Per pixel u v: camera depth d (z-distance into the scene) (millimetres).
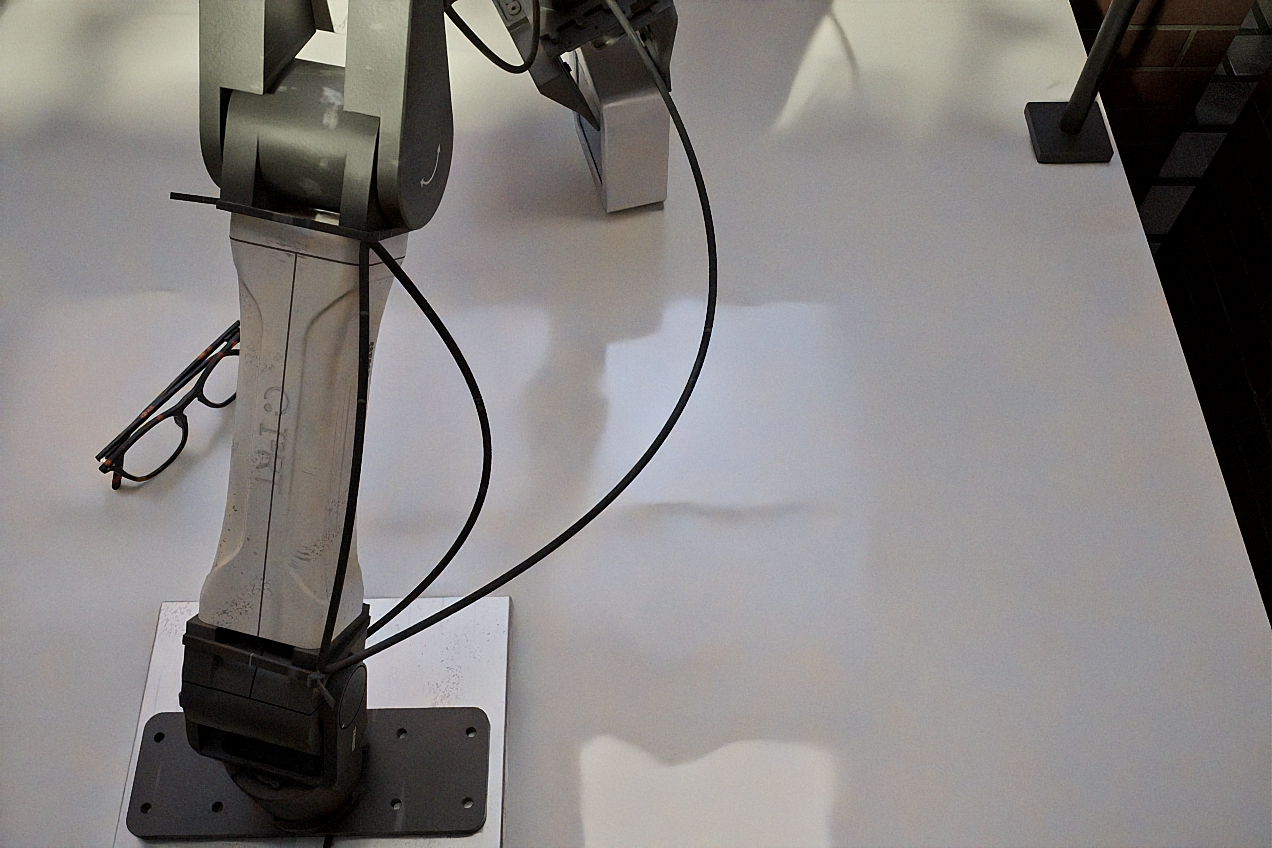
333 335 495
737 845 656
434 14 465
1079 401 811
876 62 988
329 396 504
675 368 824
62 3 1024
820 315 849
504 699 681
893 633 722
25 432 795
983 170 924
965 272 870
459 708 668
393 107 456
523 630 722
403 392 813
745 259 876
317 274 486
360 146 466
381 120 459
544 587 737
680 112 956
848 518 763
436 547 751
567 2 742
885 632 722
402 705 679
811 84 974
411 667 691
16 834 657
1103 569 745
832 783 674
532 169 922
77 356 828
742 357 829
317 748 555
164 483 775
